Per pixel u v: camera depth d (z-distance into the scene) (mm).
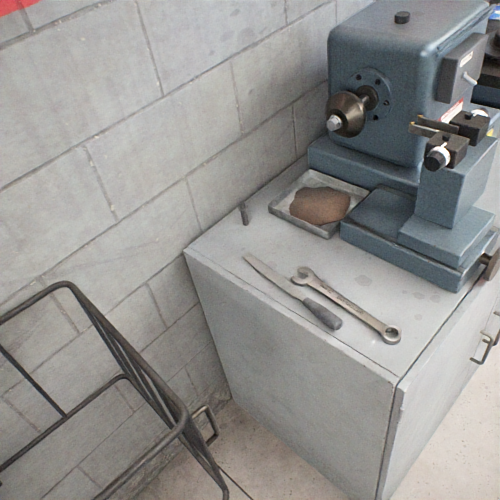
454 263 936
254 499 1535
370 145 1164
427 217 995
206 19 965
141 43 882
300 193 1270
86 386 1176
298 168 1370
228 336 1357
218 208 1253
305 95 1317
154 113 971
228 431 1712
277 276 1070
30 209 862
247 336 1245
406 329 934
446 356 1023
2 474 1097
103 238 1014
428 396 1087
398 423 945
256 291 1062
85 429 1246
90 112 866
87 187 930
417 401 1000
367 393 952
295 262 1107
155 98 957
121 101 903
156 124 987
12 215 842
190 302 1342
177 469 1641
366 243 1074
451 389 1367
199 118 1067
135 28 860
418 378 888
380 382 885
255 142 1247
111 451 1375
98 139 902
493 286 1083
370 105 1061
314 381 1109
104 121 895
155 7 871
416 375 866
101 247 1021
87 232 977
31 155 820
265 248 1156
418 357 902
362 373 914
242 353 1362
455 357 1135
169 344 1356
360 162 1196
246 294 1078
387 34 982
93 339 1123
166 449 1604
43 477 1206
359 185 1234
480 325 1217
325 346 956
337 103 995
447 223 967
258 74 1145
